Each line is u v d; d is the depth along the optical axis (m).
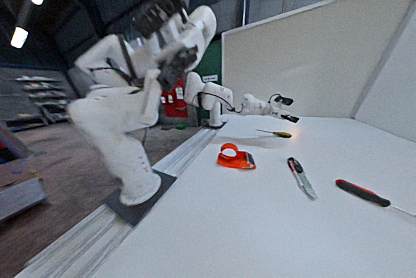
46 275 0.209
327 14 0.758
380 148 0.518
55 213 1.081
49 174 1.674
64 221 1.003
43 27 4.785
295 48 0.894
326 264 0.207
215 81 2.525
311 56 0.874
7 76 4.251
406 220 0.259
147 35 0.221
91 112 0.212
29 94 4.705
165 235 0.267
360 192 0.310
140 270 0.217
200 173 0.454
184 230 0.274
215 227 0.275
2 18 3.980
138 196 0.328
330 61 0.842
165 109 3.426
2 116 4.266
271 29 0.908
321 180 0.379
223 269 0.210
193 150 0.630
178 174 0.436
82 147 2.495
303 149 0.557
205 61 2.435
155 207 0.334
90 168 1.728
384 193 0.321
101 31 3.365
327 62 0.851
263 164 0.476
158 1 0.167
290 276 0.197
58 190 1.355
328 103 0.947
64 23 4.215
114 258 0.236
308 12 0.790
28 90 4.673
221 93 0.555
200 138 0.730
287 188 0.360
